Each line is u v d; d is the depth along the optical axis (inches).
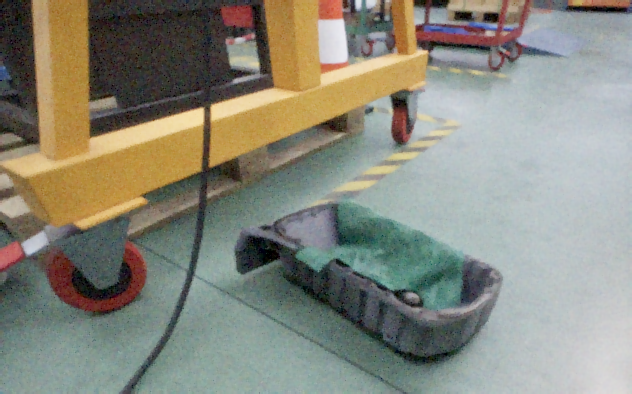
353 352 24.76
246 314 27.61
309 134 57.72
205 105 22.12
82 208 22.35
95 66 50.84
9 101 44.89
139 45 38.82
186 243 34.90
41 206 20.80
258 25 48.90
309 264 24.22
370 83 40.29
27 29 44.30
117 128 39.40
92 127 37.57
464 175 45.77
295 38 30.12
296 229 30.05
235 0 44.31
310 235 30.80
